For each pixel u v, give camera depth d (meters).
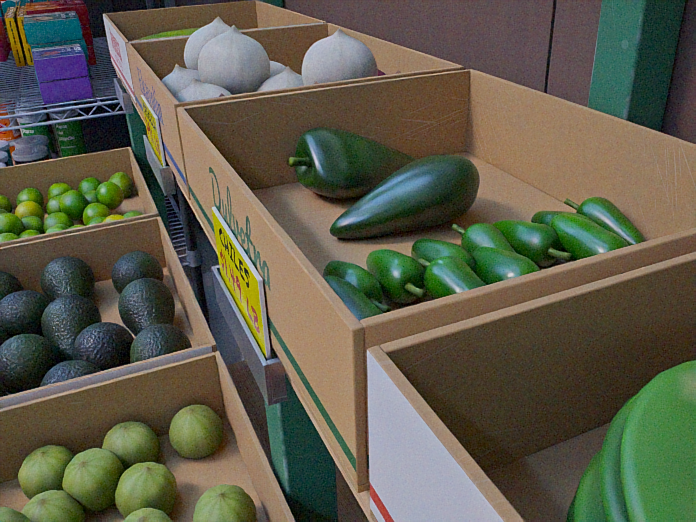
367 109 0.569
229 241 0.392
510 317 0.233
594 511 0.217
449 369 0.232
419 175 0.454
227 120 0.522
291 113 0.542
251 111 0.527
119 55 0.926
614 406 0.289
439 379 0.232
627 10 0.421
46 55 1.239
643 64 0.429
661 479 0.190
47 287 0.814
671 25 0.425
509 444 0.268
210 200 0.449
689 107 0.444
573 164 0.495
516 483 0.264
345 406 0.255
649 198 0.433
